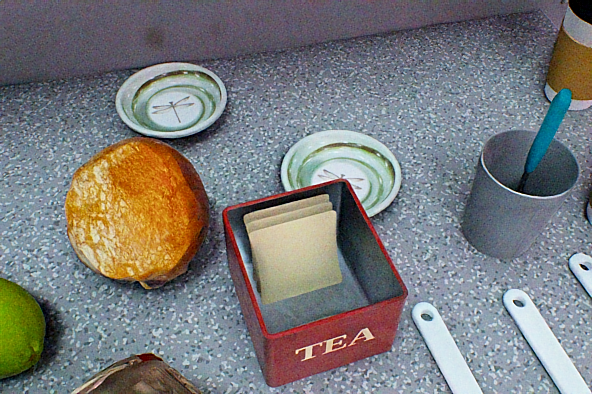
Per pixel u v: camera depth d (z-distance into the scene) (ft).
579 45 1.633
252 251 1.371
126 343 1.341
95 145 1.720
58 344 1.340
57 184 1.628
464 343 1.346
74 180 1.362
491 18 2.112
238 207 1.284
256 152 1.709
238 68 1.941
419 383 1.288
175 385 0.991
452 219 1.563
